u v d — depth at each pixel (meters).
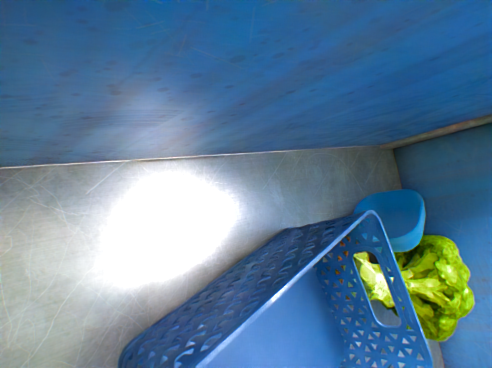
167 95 0.185
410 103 0.331
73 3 0.100
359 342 0.510
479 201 0.595
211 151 0.369
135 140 0.263
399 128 0.481
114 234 0.316
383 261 0.403
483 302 0.605
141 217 0.335
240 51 0.151
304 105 0.261
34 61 0.126
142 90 0.172
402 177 0.684
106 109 0.187
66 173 0.300
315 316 0.453
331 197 0.533
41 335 0.266
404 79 0.246
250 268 0.363
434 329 0.489
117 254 0.314
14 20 0.102
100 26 0.113
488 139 0.578
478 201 0.596
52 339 0.271
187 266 0.356
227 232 0.396
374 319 0.435
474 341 0.620
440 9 0.150
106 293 0.302
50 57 0.126
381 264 0.405
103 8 0.105
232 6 0.117
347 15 0.139
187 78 0.168
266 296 0.272
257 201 0.435
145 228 0.335
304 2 0.123
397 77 0.237
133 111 0.199
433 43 0.188
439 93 0.313
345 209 0.551
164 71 0.156
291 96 0.232
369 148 0.634
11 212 0.269
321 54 0.172
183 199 0.368
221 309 0.289
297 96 0.234
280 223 0.453
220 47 0.144
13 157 0.242
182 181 0.371
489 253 0.592
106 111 0.190
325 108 0.283
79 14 0.105
